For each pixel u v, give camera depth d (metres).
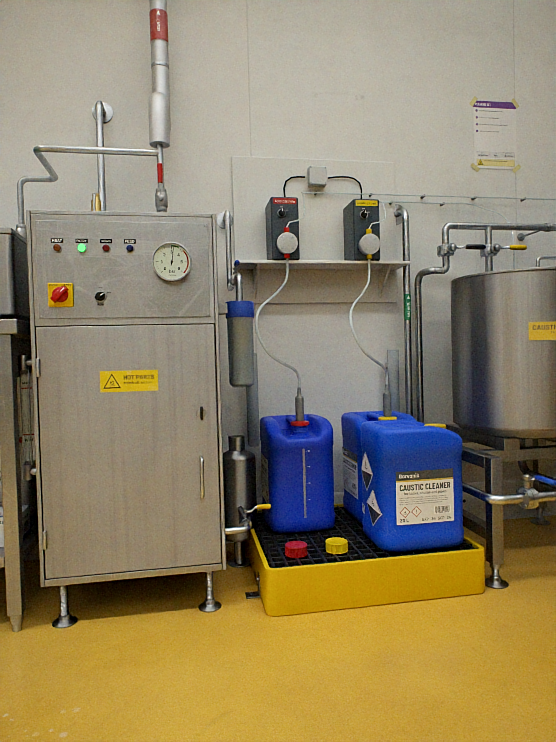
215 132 2.171
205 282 1.553
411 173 2.321
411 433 1.650
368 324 2.303
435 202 2.344
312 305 2.258
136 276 1.519
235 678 1.264
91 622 1.555
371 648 1.378
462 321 1.946
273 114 2.211
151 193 2.133
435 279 2.352
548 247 2.445
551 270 1.761
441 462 1.671
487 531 1.741
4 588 1.807
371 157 2.288
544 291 1.764
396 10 2.293
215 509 1.576
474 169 2.372
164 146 1.711
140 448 1.535
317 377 2.269
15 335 1.559
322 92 2.245
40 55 2.050
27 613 1.621
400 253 2.321
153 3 1.977
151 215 1.525
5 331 1.456
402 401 2.338
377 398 2.318
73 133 2.077
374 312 2.307
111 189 2.106
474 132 2.366
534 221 2.429
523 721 1.092
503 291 1.808
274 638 1.440
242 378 1.681
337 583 1.584
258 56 2.195
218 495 1.577
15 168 2.043
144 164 2.126
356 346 2.296
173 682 1.255
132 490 1.534
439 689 1.203
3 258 1.534
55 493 1.497
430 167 2.336
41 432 1.487
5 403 1.483
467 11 2.349
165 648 1.404
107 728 1.104
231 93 2.179
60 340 1.490
